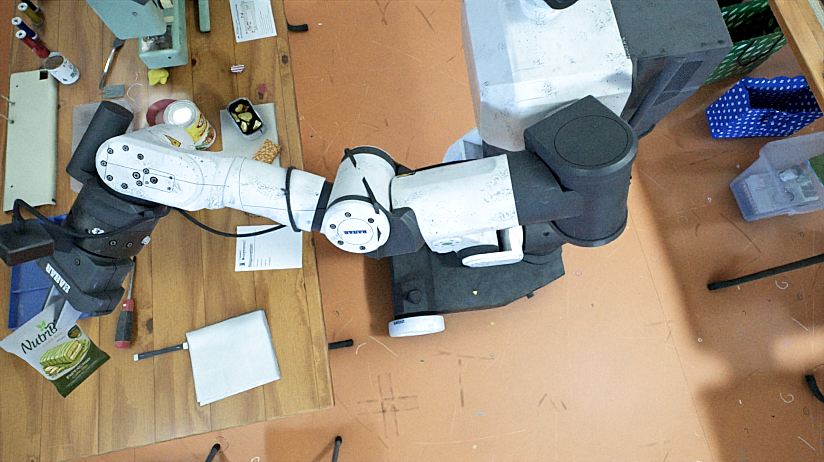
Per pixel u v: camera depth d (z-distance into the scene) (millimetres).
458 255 1574
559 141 519
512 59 565
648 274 1884
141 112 1158
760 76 2199
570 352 1777
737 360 1797
